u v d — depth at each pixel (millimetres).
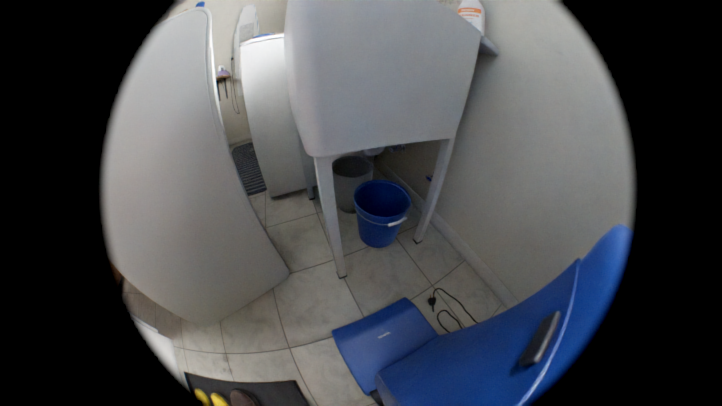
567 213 234
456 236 706
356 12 148
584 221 171
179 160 167
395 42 204
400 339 367
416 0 151
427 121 352
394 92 271
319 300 525
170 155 146
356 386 267
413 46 219
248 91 545
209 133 204
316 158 303
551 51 129
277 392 186
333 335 390
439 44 229
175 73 88
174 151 152
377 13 158
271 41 454
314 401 194
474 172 560
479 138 500
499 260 498
